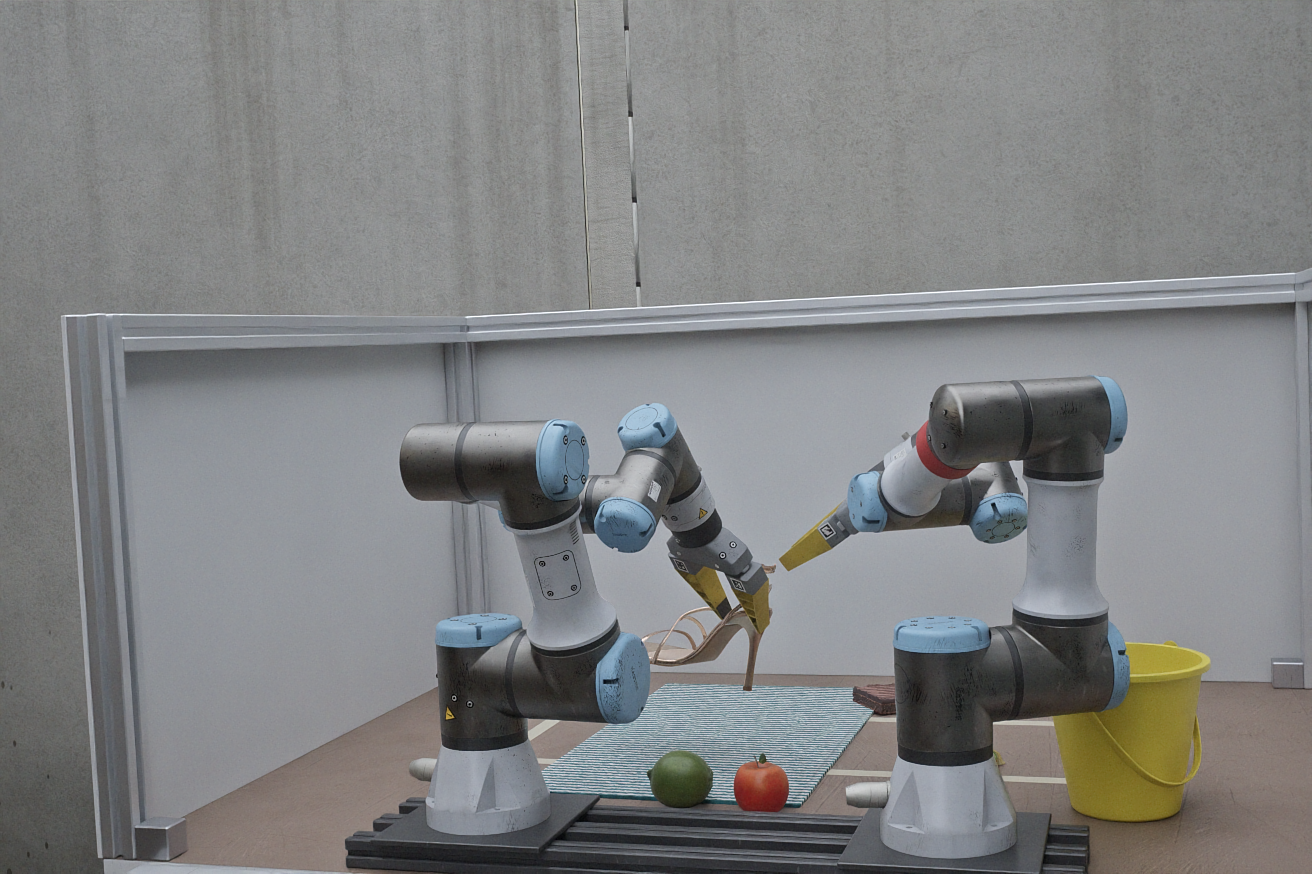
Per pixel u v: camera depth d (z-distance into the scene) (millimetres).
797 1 2722
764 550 2470
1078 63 2585
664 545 2515
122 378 1689
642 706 1602
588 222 2870
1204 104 2530
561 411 2548
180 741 1841
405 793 1899
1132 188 2573
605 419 2528
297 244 3060
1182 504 2288
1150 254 2572
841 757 1972
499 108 2908
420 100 2957
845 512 1780
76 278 3225
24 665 3336
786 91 2739
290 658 2080
